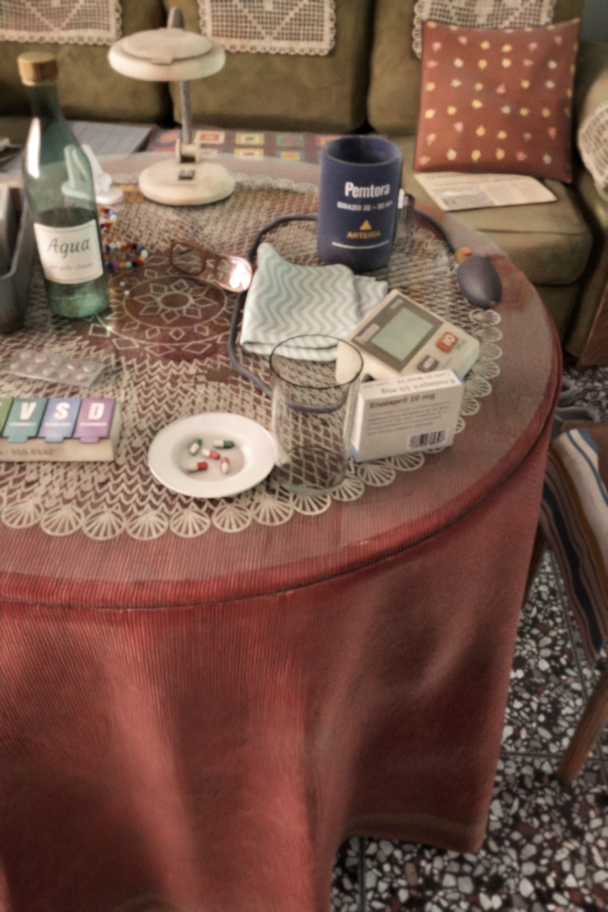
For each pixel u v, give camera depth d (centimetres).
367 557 68.4
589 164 193.1
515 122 198.6
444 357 83.6
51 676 71.6
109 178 115.6
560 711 141.2
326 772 86.7
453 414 74.8
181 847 93.4
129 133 217.2
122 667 70.1
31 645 68.0
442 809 115.6
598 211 191.8
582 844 124.4
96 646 68.5
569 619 156.1
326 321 92.0
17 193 102.5
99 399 76.4
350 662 79.3
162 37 96.1
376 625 79.2
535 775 132.3
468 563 78.2
